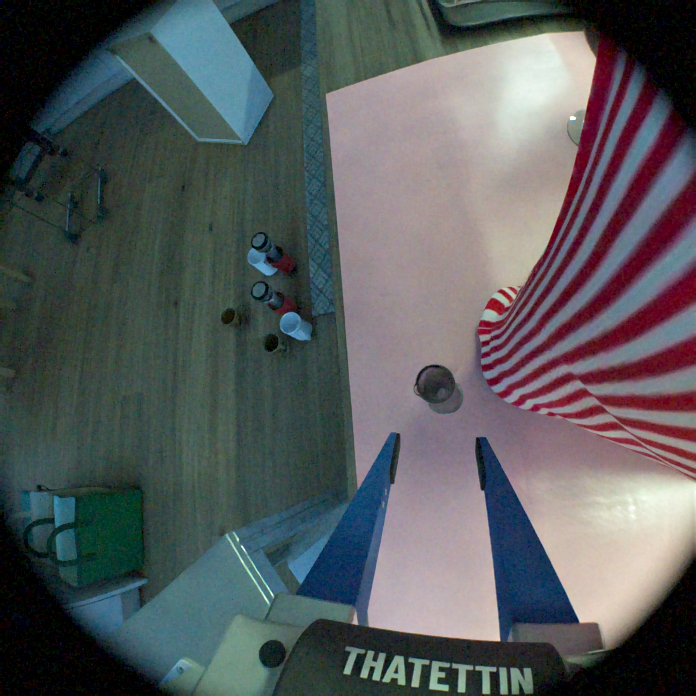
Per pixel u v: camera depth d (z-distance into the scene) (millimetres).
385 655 55
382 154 384
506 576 102
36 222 2405
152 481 1478
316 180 1556
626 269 77
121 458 1564
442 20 410
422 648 57
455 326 316
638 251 70
